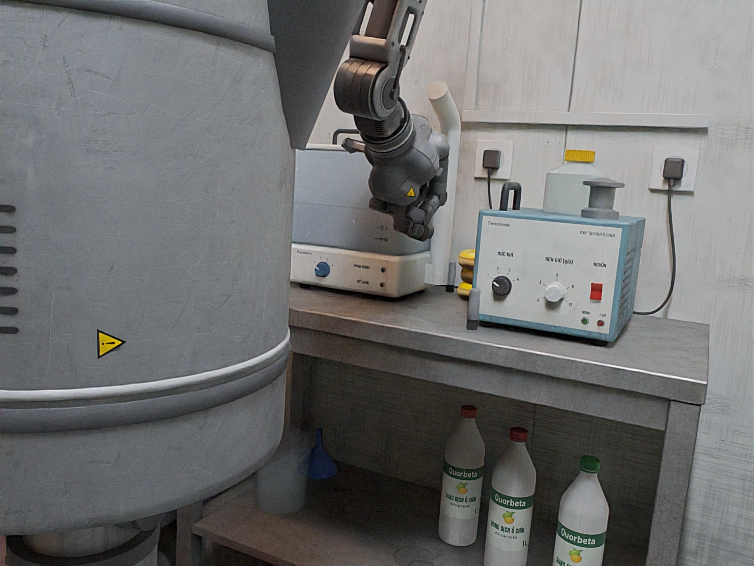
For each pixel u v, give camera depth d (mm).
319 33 489
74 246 393
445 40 1494
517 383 1022
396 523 1436
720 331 1312
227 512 1435
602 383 953
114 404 419
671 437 923
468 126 1494
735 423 1320
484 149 1471
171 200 418
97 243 398
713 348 1321
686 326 1255
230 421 484
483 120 1458
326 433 1774
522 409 1517
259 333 501
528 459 1237
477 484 1345
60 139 380
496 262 1095
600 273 1022
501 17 1431
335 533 1380
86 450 417
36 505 414
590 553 1116
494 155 1438
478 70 1462
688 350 1063
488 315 1113
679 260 1330
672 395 912
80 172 387
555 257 1050
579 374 967
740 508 1334
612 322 1023
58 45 371
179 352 440
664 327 1232
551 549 1375
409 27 1529
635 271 1188
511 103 1444
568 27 1371
